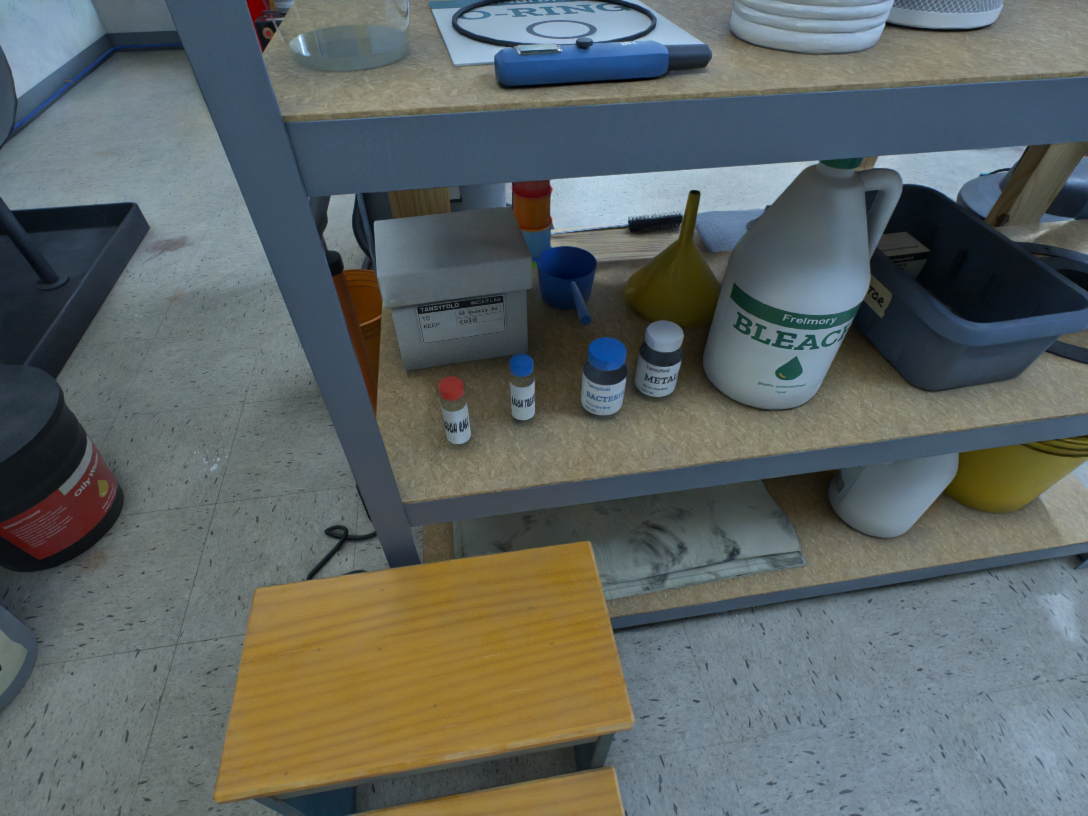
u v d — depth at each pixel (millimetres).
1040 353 715
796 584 979
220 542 1168
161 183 2291
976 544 1032
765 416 709
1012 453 964
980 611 1069
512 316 740
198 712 948
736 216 1506
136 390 1474
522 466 654
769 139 389
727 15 494
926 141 409
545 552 689
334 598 649
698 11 504
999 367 720
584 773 710
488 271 676
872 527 1022
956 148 417
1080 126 420
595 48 362
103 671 993
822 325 613
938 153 2497
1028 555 1038
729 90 363
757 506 1049
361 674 592
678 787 876
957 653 1015
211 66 306
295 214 371
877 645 1025
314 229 380
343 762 537
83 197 2208
